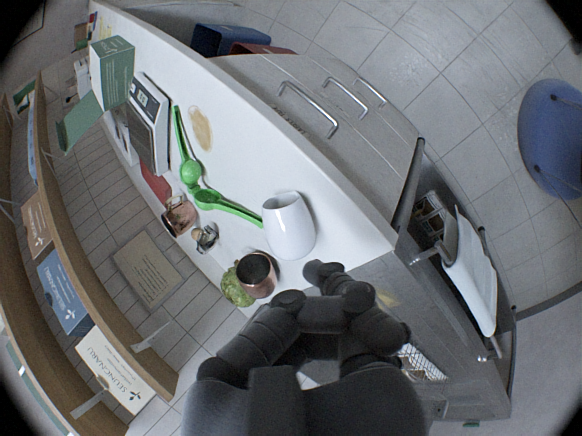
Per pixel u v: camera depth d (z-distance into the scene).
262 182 0.362
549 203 0.525
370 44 0.723
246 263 0.514
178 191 0.612
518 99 0.439
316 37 0.823
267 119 0.282
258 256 0.507
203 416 0.052
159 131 0.403
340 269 0.174
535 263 0.700
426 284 0.325
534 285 0.742
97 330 0.312
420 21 0.517
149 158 0.462
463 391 0.427
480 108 0.603
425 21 0.504
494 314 0.334
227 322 0.700
